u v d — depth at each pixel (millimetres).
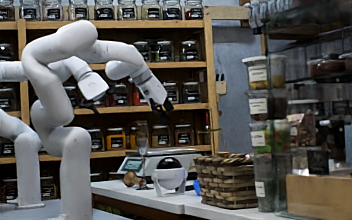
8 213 2367
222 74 3830
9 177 3732
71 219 1866
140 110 3681
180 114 4063
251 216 1442
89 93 2422
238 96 4220
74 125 3862
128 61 2071
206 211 1643
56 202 2696
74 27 1861
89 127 3888
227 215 1534
